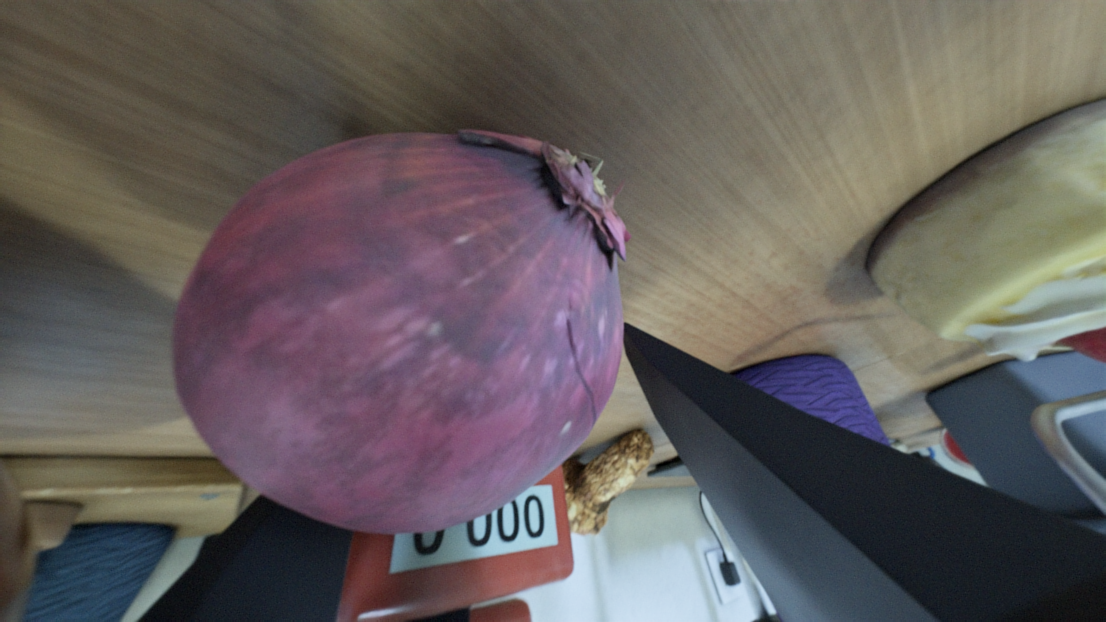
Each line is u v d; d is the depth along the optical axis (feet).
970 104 0.283
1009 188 0.301
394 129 0.230
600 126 0.250
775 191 0.327
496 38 0.198
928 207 0.351
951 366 0.950
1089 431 0.830
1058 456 0.322
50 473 0.524
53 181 0.223
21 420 0.444
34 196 0.228
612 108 0.241
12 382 0.379
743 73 0.235
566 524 0.475
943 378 1.050
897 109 0.276
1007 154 0.309
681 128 0.261
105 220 0.249
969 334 0.365
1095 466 0.804
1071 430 0.845
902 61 0.246
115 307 0.316
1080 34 0.250
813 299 0.513
